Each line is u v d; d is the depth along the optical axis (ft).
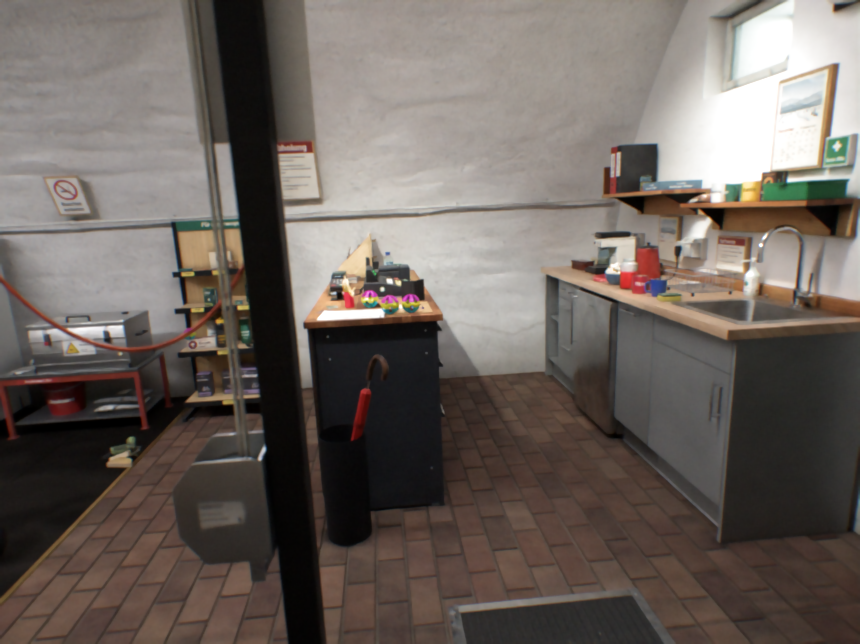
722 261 9.726
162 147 11.937
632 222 13.259
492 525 7.939
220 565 7.318
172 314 13.860
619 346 10.002
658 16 10.697
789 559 6.924
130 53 10.385
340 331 7.785
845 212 7.144
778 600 6.241
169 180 12.439
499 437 10.938
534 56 11.174
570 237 14.162
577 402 12.025
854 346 6.833
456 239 13.892
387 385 8.023
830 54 7.346
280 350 2.301
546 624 6.006
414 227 13.677
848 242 7.239
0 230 12.737
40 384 12.286
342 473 7.363
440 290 14.333
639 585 6.572
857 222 7.087
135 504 9.000
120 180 12.323
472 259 14.138
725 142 9.608
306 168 12.385
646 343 8.969
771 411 6.933
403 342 7.901
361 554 7.407
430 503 8.506
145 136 11.720
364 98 11.506
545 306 14.358
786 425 6.996
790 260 8.267
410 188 13.113
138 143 11.805
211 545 2.388
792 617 5.985
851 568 6.731
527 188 13.352
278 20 2.178
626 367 9.767
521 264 14.328
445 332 14.648
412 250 13.923
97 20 9.778
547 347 14.556
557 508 8.300
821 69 7.387
